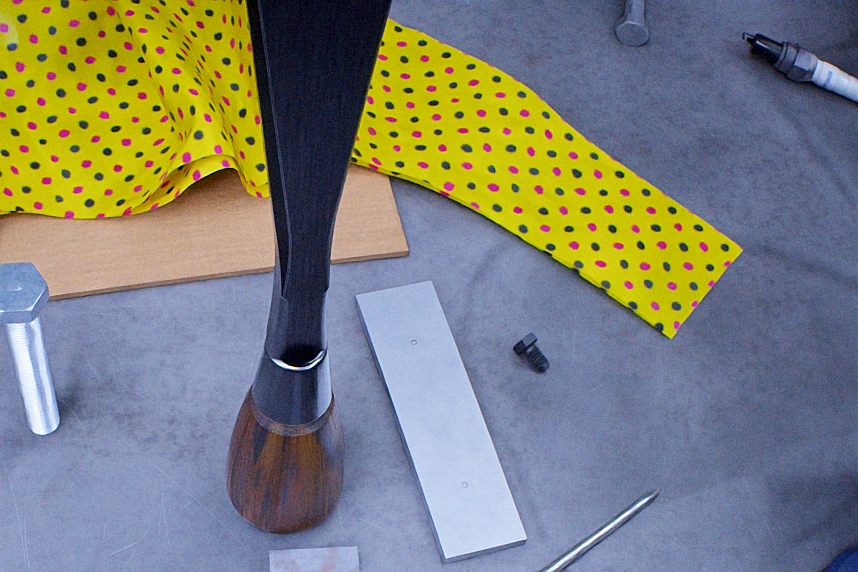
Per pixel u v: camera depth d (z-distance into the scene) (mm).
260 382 430
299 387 421
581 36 607
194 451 513
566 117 585
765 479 512
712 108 591
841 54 612
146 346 531
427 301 536
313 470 458
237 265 543
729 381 530
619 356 534
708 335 539
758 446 518
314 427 443
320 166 340
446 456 508
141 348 531
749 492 510
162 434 516
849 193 574
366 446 515
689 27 613
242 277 545
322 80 313
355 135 333
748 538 502
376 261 550
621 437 519
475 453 509
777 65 596
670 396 527
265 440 447
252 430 449
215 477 509
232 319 537
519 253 553
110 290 539
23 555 494
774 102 595
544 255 553
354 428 518
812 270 555
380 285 545
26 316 437
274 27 294
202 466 510
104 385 524
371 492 507
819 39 615
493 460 508
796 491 510
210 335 534
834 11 625
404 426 513
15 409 519
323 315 400
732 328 541
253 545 498
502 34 606
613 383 528
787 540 502
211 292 542
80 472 508
